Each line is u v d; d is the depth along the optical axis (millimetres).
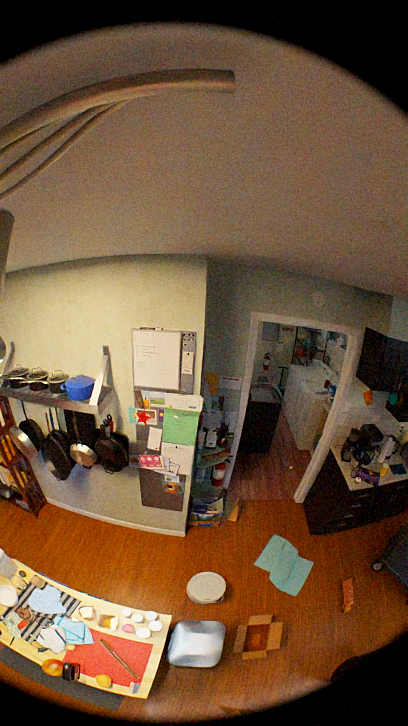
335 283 1490
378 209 142
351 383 1744
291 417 3823
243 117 80
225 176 196
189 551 1891
